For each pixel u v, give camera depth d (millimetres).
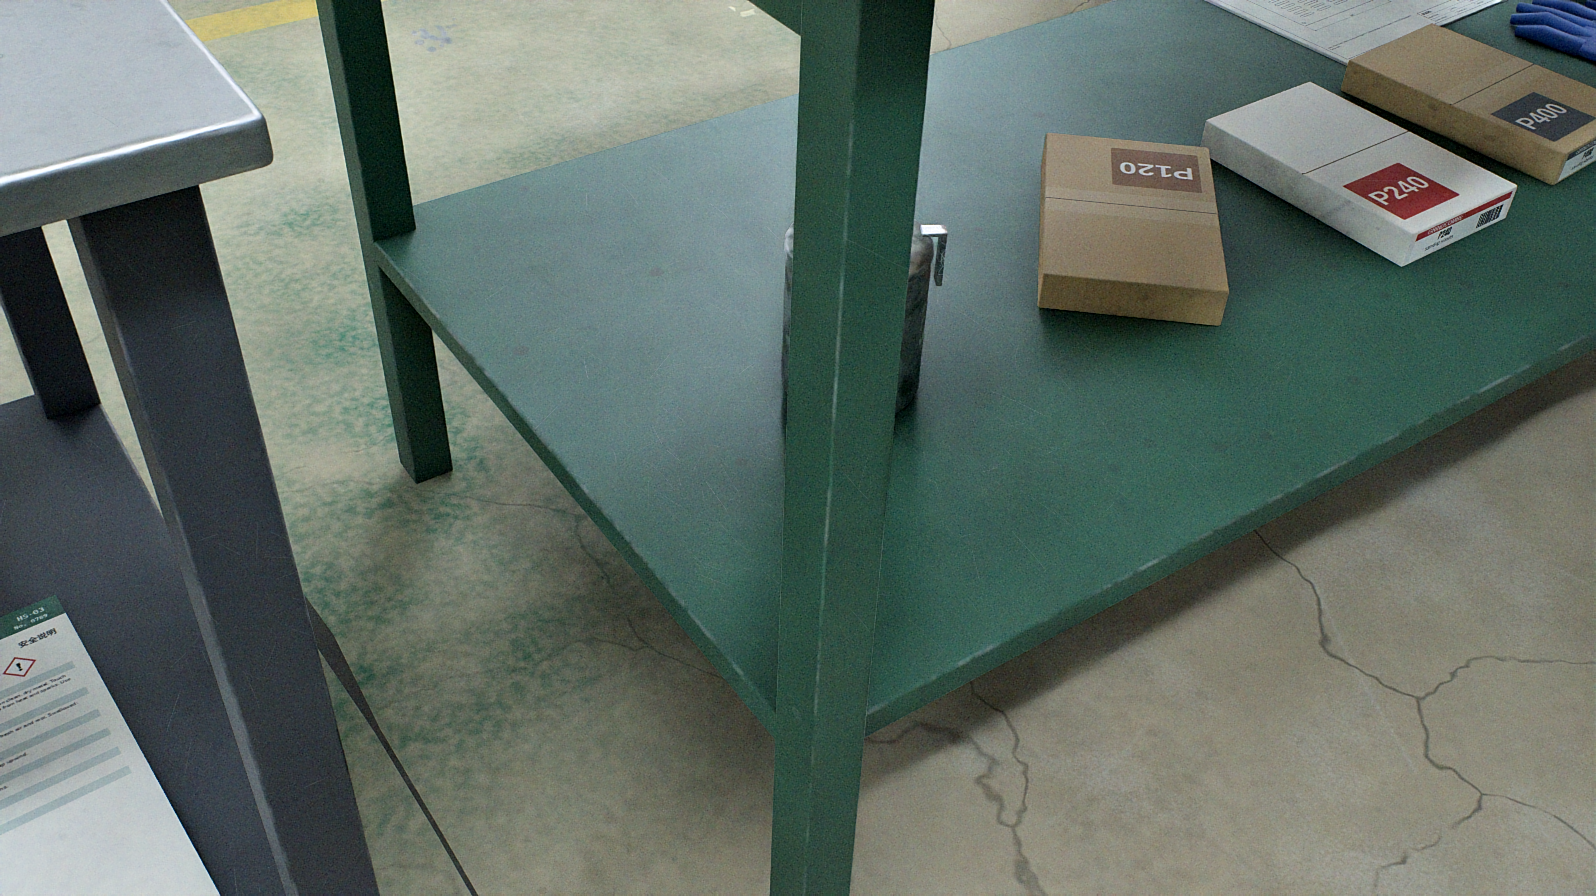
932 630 982
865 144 640
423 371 1414
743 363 1192
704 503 1067
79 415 1164
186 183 489
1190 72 1602
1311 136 1431
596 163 1419
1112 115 1524
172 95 498
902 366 1113
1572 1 1710
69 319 1123
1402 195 1353
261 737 687
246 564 627
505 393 1154
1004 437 1133
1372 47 1655
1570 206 1416
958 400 1165
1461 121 1489
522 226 1332
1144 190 1345
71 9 543
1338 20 1705
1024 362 1205
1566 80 1536
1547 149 1433
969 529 1055
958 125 1498
